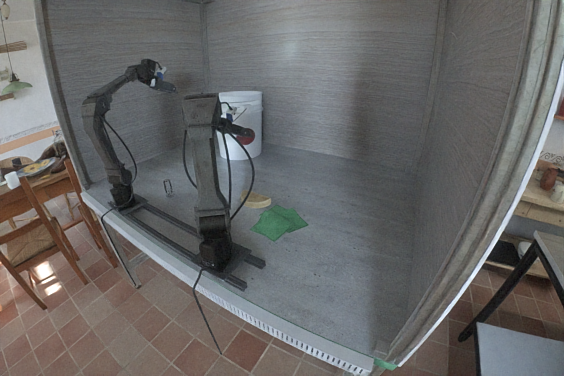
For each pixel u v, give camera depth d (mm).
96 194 961
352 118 1232
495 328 871
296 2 1077
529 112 146
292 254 666
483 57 310
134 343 1062
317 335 448
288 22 1152
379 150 1233
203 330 1189
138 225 743
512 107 160
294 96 1345
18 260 959
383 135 1186
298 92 1321
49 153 1589
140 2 987
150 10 1055
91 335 1050
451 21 635
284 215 821
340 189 1011
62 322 1076
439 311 273
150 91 1241
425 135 1047
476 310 1197
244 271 606
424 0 797
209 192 517
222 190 1002
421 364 968
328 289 553
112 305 1261
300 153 1410
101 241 1406
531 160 155
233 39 1361
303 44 1174
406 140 1133
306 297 533
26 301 1135
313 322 473
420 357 1003
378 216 828
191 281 587
